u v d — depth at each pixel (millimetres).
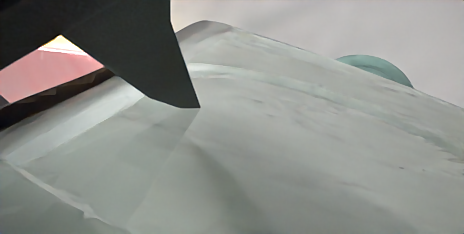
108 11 107
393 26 285
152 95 138
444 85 285
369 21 286
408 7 283
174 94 142
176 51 126
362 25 286
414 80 287
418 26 283
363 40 287
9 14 73
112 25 111
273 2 290
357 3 286
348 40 288
